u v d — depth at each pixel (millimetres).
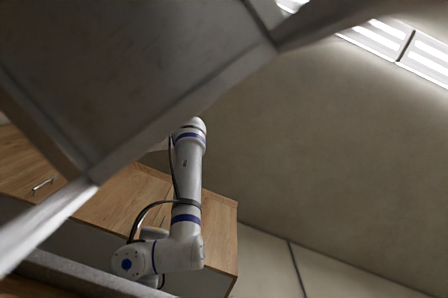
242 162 2381
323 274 2313
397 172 2409
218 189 2447
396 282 2714
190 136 1164
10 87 493
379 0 141
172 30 493
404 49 2070
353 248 2611
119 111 531
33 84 517
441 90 2224
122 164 519
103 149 551
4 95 485
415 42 2058
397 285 2675
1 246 326
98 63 507
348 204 2489
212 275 1322
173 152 2356
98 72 512
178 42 498
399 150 2356
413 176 2420
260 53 467
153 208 1551
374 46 2068
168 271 845
